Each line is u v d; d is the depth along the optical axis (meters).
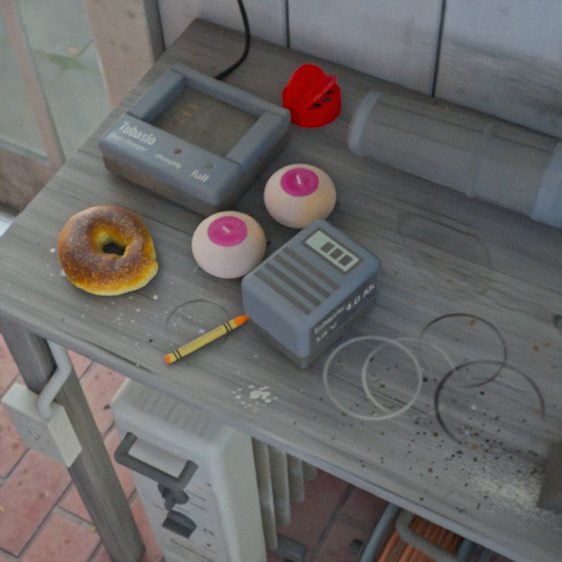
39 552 1.670
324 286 0.886
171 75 1.091
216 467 1.113
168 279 0.994
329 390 0.914
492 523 0.835
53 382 1.134
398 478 0.861
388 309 0.963
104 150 1.045
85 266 0.973
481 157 0.941
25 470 1.759
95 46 1.526
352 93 1.136
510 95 1.075
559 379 0.912
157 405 1.117
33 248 1.023
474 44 1.047
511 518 0.837
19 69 1.681
